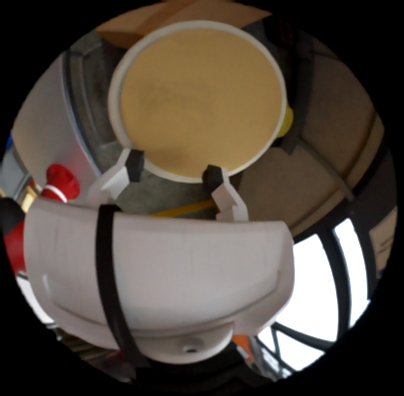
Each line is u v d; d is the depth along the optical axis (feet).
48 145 0.380
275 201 2.268
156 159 0.285
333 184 0.807
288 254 0.215
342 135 0.437
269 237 0.212
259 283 0.168
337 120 0.408
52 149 0.452
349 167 0.482
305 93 0.578
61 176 0.683
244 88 0.173
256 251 0.185
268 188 2.429
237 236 0.181
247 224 0.204
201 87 0.166
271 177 2.227
